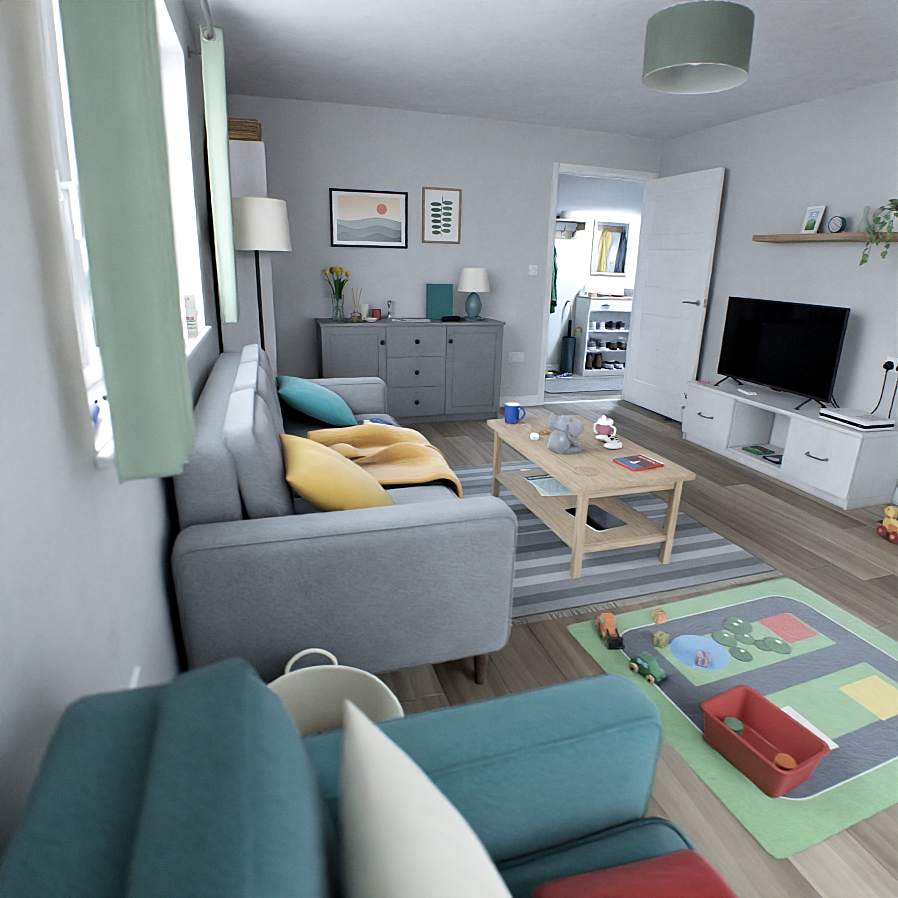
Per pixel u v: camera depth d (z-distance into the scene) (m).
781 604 2.197
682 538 2.740
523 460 3.797
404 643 1.559
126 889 0.368
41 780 0.450
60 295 0.809
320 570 1.413
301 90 3.763
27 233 0.698
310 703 1.398
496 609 1.617
